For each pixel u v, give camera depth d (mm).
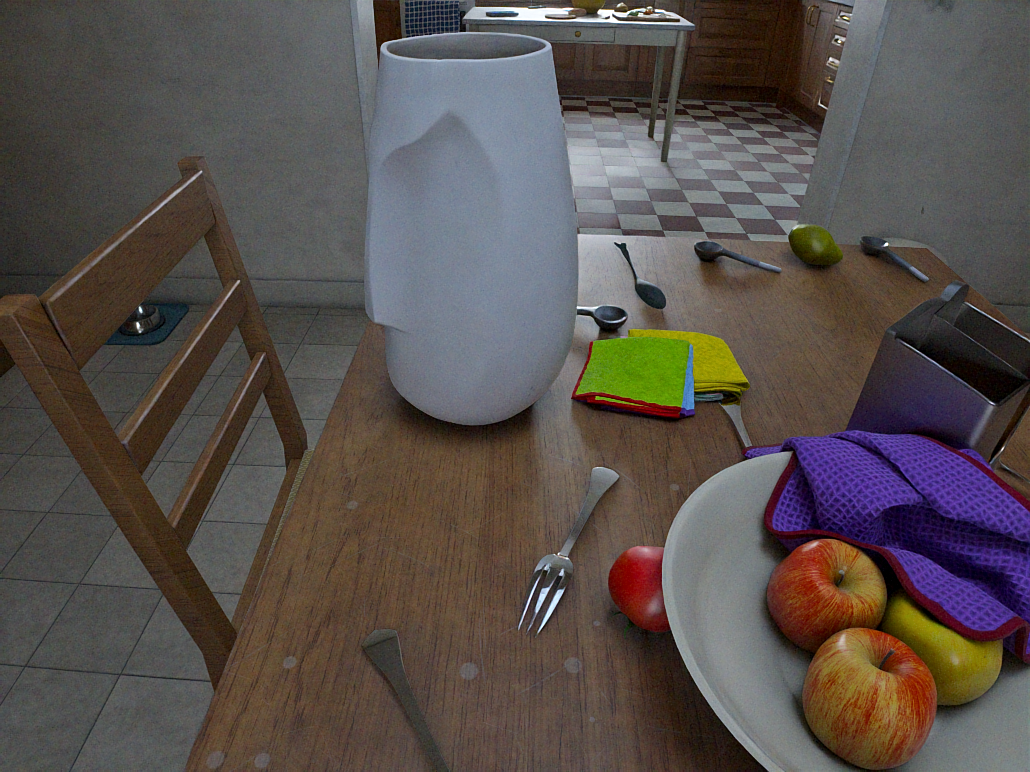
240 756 402
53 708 1164
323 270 2340
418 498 591
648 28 3532
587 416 693
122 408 1908
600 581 519
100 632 1299
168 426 709
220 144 2083
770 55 5194
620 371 726
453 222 531
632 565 456
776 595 446
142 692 1199
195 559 1461
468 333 573
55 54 1928
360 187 2155
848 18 4033
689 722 426
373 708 431
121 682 1213
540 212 538
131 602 1361
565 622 488
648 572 447
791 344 820
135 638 1292
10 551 1461
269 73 1952
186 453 1753
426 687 444
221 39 1898
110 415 1880
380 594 506
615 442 659
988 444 509
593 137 4437
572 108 5145
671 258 1025
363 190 2161
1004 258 2213
